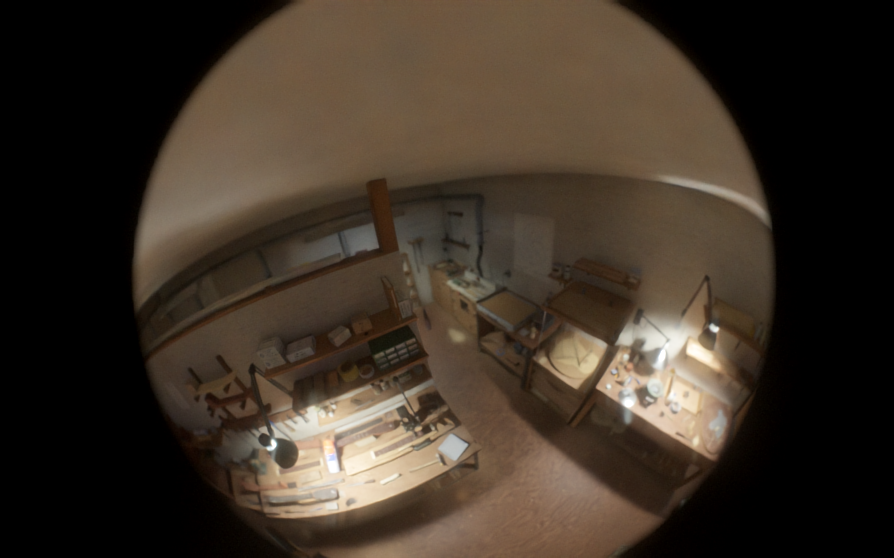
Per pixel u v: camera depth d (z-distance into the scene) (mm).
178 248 225
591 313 1392
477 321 2729
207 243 592
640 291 1323
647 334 1311
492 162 805
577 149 408
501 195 2462
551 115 193
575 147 386
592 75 79
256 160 143
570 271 1972
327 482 713
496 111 194
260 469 579
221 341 588
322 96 91
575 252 1847
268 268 2278
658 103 72
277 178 264
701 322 794
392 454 981
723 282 575
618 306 1392
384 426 1171
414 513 1018
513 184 2225
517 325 2149
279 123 98
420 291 4233
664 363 970
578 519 678
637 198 1120
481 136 326
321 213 2692
